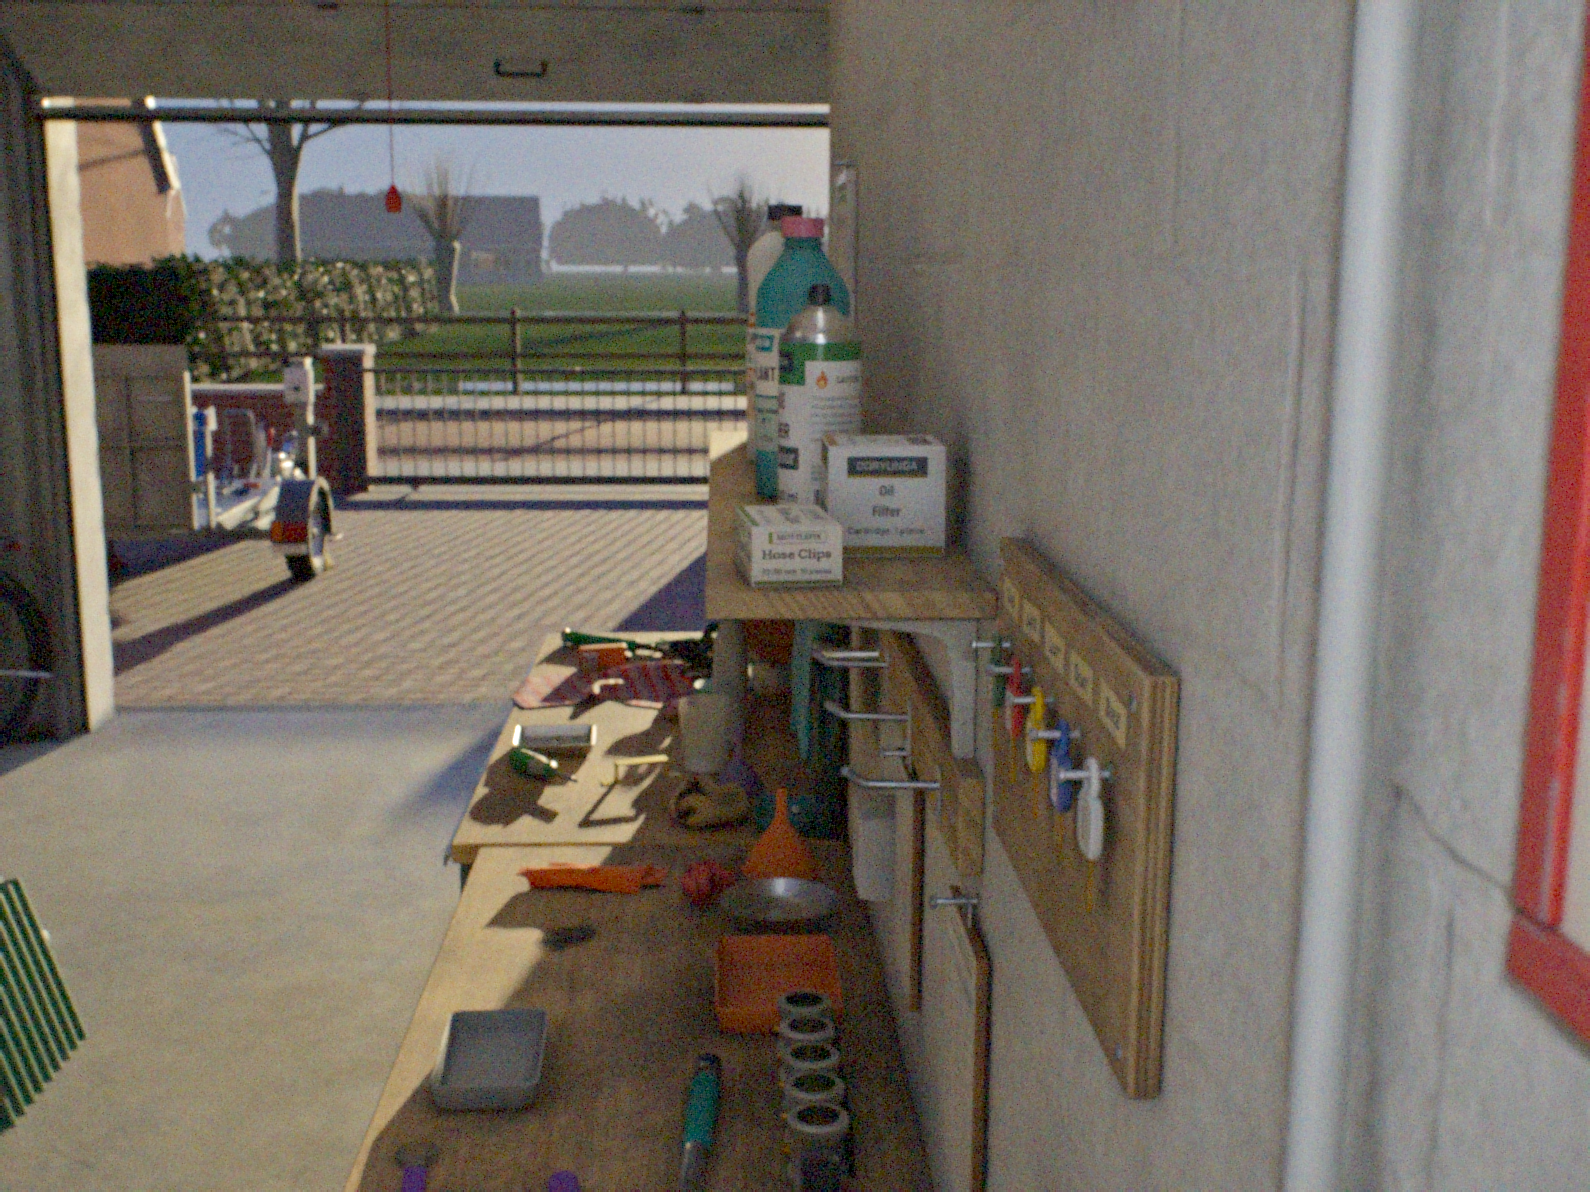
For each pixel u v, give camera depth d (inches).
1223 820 25.08
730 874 84.27
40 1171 127.72
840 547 45.56
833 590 45.04
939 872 57.15
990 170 46.07
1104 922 30.12
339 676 280.22
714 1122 61.97
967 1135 47.74
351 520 448.74
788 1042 63.57
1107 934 29.89
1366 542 17.80
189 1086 140.98
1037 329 39.43
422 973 163.58
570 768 110.03
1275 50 22.64
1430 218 17.75
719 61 222.08
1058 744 32.29
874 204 79.60
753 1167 60.04
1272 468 22.82
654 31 215.61
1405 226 17.31
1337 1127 19.03
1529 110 15.59
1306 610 21.52
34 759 232.91
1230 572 24.70
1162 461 28.44
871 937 80.59
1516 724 15.88
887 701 74.35
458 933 80.82
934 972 58.56
